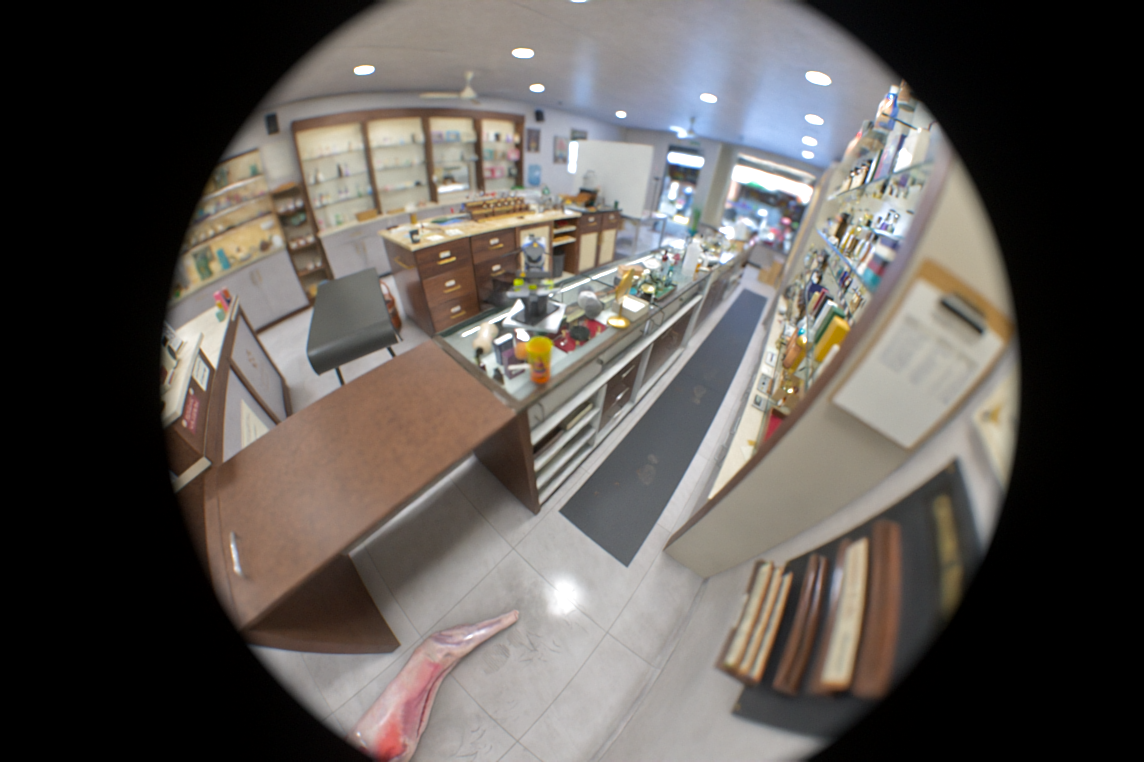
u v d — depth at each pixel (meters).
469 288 2.317
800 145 3.092
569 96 3.326
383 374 0.826
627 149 3.126
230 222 1.558
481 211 2.307
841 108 1.352
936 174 0.205
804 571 0.525
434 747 0.530
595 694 0.793
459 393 0.806
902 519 0.322
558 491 1.487
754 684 0.381
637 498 1.495
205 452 0.416
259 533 0.383
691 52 1.385
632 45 1.452
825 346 0.701
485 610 1.000
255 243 1.933
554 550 1.248
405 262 1.957
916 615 0.184
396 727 0.476
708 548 1.020
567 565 1.200
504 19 1.084
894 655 0.173
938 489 0.268
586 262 3.529
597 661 0.896
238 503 0.406
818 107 1.556
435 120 2.930
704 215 5.649
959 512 0.204
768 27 0.778
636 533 1.345
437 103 2.795
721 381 2.354
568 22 1.162
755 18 0.741
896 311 0.317
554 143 4.762
